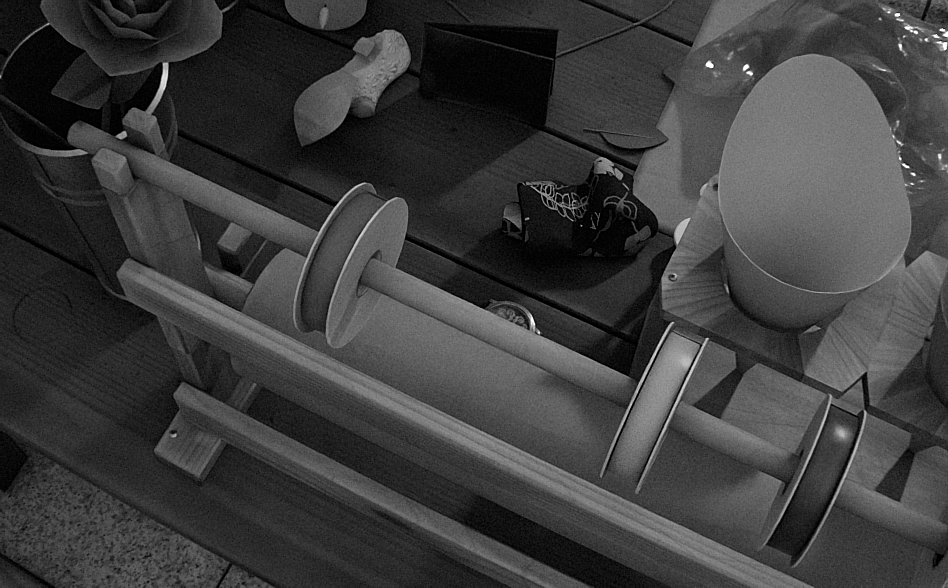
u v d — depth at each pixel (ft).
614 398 2.039
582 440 2.552
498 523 3.092
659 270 3.432
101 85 2.247
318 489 2.999
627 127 3.637
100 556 5.398
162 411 3.200
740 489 2.513
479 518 3.096
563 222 3.384
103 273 3.159
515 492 2.348
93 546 5.417
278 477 3.129
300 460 2.892
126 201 2.243
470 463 2.334
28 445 3.193
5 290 3.346
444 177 3.550
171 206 2.415
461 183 3.542
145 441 3.160
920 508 3.082
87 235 2.954
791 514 1.901
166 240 2.457
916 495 3.098
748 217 2.828
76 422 3.176
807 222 2.854
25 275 3.369
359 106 3.550
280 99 3.660
